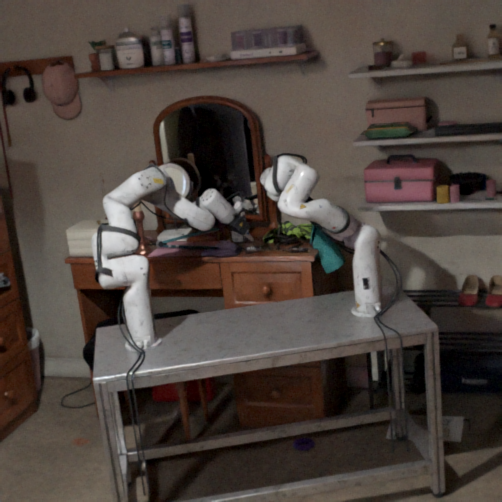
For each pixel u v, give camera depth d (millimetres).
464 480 3214
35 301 4476
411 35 3558
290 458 3503
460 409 3746
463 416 3683
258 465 3476
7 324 3919
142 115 4008
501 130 3326
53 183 4247
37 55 4078
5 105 4203
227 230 3813
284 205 2950
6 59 4131
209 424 3859
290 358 2904
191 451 3419
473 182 3503
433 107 3614
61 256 4353
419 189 3497
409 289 3869
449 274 3796
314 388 3629
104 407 2861
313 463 3447
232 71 3823
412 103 3507
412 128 3470
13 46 4101
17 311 3991
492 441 3460
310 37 3681
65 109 4089
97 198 4199
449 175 3674
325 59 3689
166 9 3831
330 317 3134
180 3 3805
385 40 3594
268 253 3553
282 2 3674
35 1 4003
